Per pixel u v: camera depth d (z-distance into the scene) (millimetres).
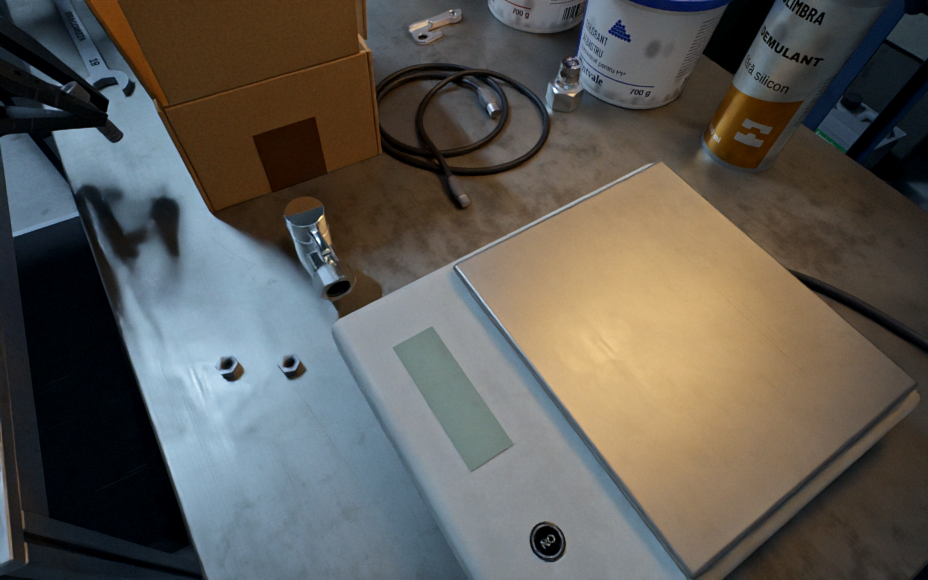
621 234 359
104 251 404
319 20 345
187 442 328
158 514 859
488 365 316
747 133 438
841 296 392
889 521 314
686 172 465
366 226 423
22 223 1483
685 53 460
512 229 426
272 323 374
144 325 371
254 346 365
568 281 337
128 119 484
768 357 312
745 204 447
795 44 375
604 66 486
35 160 1614
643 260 348
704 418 291
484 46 558
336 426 336
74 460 901
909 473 329
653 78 477
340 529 304
